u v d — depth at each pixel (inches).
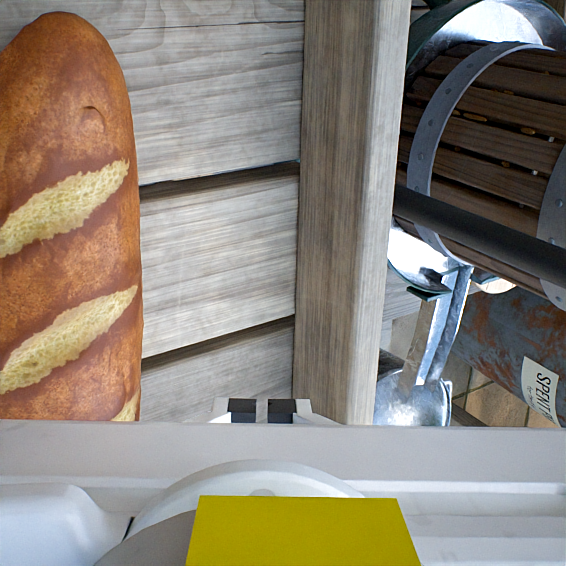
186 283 12.88
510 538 5.56
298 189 13.50
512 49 27.56
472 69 27.26
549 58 26.23
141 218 11.91
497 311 62.95
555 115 23.87
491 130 25.44
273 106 12.53
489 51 27.80
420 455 7.11
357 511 4.32
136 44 10.80
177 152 11.83
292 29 12.18
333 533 4.06
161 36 10.97
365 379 13.46
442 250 29.94
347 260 12.56
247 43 11.81
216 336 13.75
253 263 13.55
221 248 13.02
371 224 12.07
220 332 13.72
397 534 4.06
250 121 12.39
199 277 12.99
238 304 13.72
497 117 25.47
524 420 88.49
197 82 11.57
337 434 7.59
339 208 12.43
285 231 13.70
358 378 13.34
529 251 20.34
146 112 11.28
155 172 11.75
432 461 6.98
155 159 11.66
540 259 20.03
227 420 9.15
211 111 11.90
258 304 13.99
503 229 21.32
